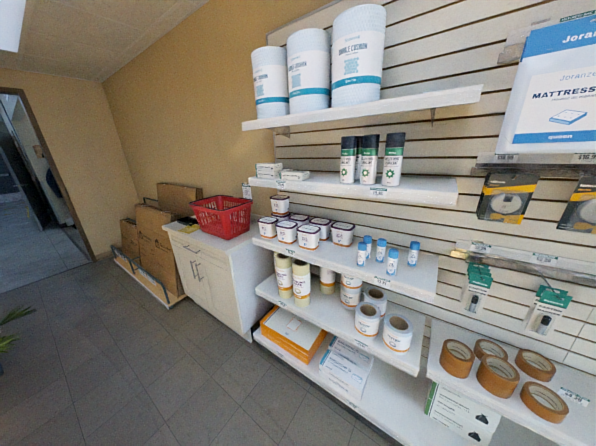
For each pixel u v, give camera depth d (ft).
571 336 2.667
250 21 4.047
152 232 7.263
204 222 5.392
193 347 5.417
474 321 3.275
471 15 2.345
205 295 5.741
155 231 7.089
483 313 3.169
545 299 2.279
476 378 2.730
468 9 2.345
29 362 5.261
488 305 3.099
